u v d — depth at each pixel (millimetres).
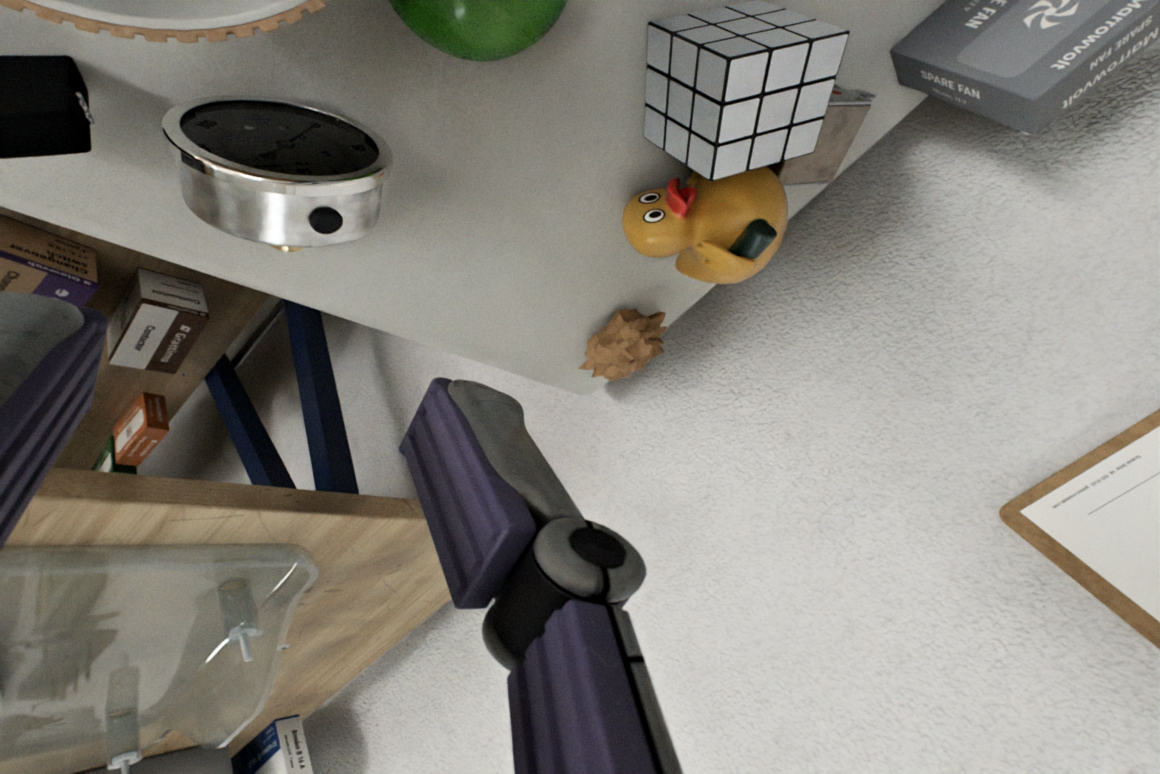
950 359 370
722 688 398
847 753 348
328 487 547
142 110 210
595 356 406
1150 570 280
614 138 300
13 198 214
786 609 388
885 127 378
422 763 531
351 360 775
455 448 76
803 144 280
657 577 447
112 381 716
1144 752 280
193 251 254
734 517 424
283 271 279
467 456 74
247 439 664
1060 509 304
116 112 207
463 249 312
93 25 109
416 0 184
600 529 67
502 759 484
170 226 243
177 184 232
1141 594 279
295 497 335
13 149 159
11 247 517
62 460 771
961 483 350
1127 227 336
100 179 220
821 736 358
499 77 253
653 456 476
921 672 337
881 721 342
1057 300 346
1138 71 352
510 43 199
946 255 388
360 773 572
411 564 429
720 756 388
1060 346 339
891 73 345
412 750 542
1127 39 276
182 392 769
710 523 434
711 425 453
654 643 434
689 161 280
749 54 231
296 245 207
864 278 415
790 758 364
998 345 357
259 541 331
